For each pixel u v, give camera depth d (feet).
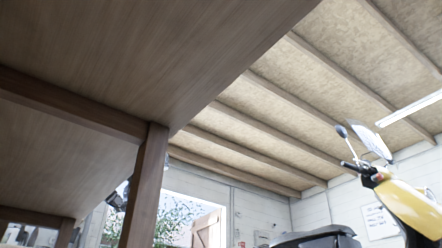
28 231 9.972
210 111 11.973
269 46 2.289
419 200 5.100
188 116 3.027
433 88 10.716
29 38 2.247
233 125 12.741
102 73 2.542
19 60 2.430
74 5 2.017
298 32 8.826
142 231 2.474
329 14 8.313
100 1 1.992
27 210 5.368
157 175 2.819
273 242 7.537
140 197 2.609
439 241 4.747
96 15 2.080
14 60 2.431
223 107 11.455
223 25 2.139
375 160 15.157
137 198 2.587
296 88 10.814
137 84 2.650
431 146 13.158
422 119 12.245
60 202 5.047
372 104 11.495
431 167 12.847
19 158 3.793
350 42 9.093
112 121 2.850
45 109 2.586
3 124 3.178
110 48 2.320
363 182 6.146
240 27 2.151
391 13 8.256
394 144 13.852
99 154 3.683
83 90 2.722
